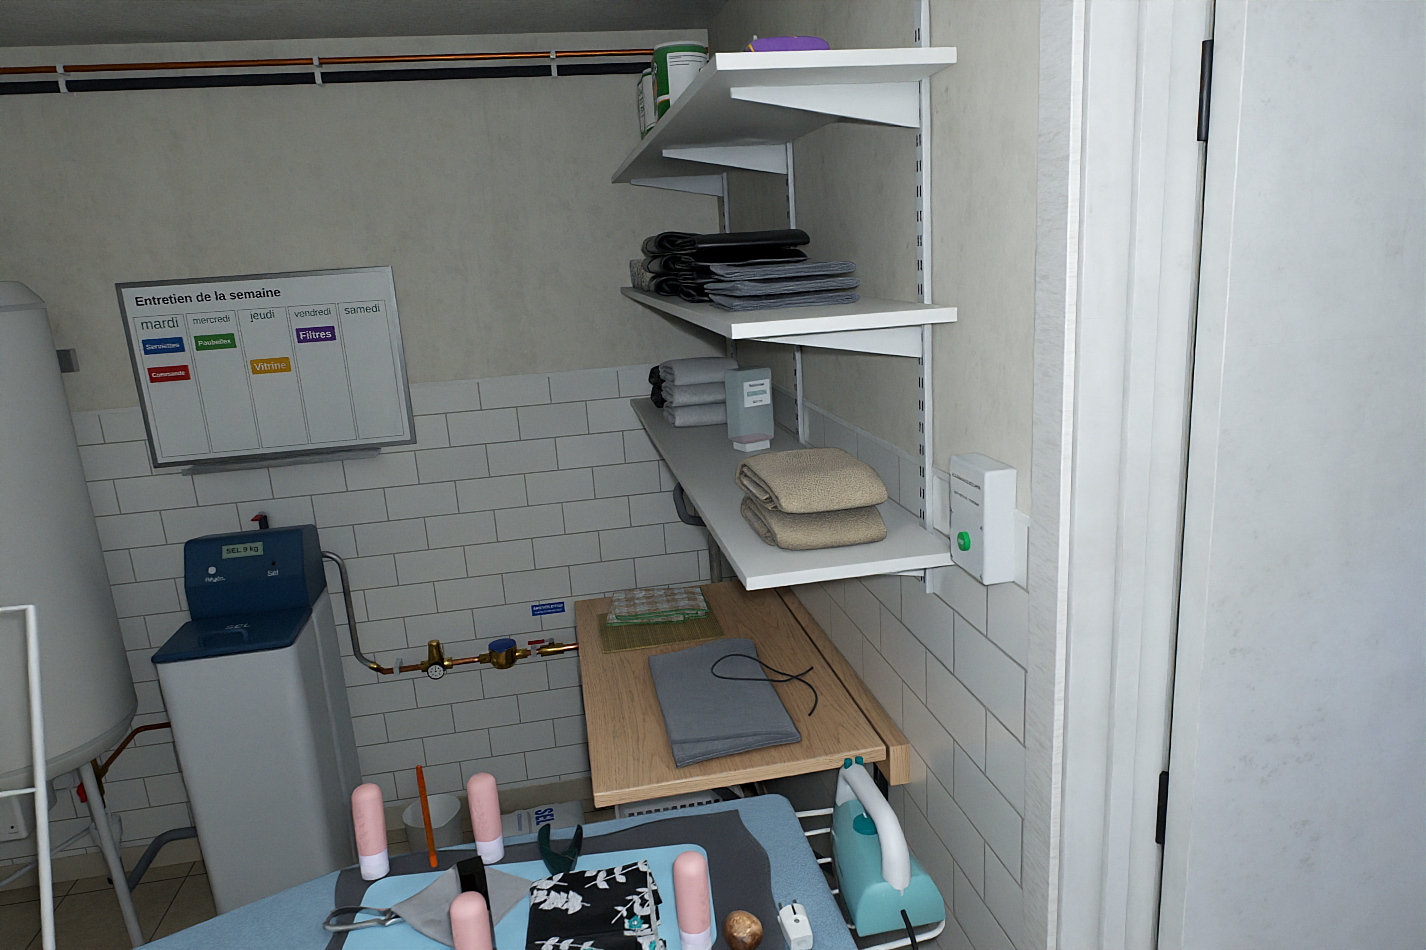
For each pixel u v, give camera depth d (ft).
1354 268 2.997
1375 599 3.328
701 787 4.836
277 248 8.144
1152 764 3.461
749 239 5.068
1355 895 3.646
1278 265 2.932
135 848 9.087
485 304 8.577
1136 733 3.415
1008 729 3.813
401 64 7.999
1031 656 3.491
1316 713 3.387
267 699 7.372
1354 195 2.937
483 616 9.234
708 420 7.212
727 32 7.609
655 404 8.341
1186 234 3.002
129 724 7.975
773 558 4.089
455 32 7.935
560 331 8.759
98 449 8.231
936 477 4.280
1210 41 2.849
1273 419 3.058
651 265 6.420
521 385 8.794
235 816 7.549
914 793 5.021
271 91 7.861
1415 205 2.996
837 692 5.623
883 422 4.928
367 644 9.080
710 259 5.094
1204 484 3.109
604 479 9.149
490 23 7.712
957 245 3.836
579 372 8.859
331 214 8.163
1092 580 3.231
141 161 7.798
